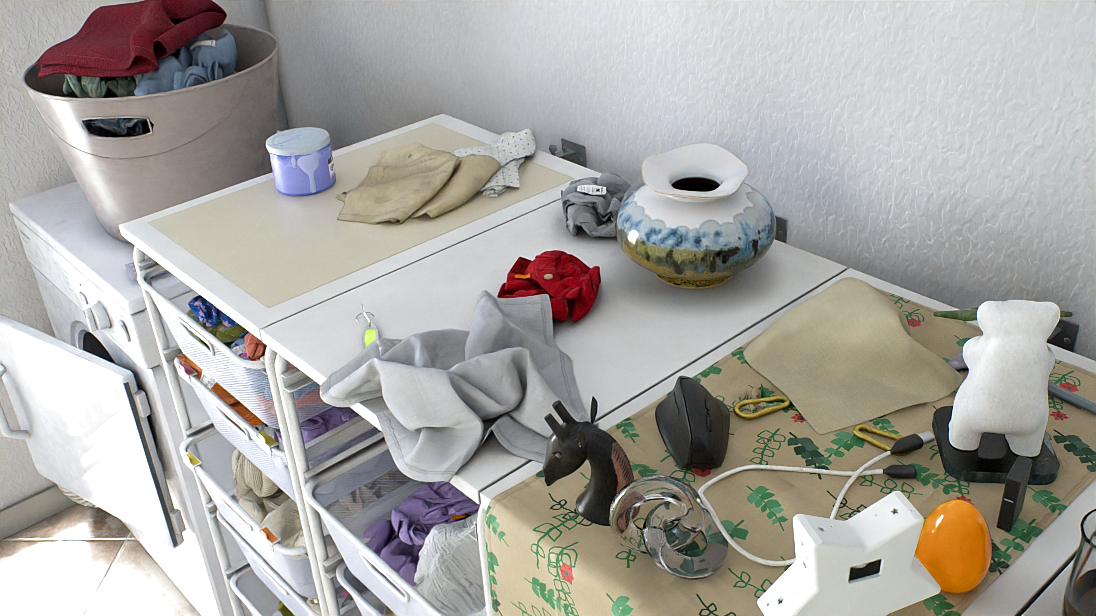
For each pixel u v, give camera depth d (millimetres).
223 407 1569
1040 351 934
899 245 1438
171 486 2040
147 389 1898
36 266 2191
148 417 1971
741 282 1343
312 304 1355
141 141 1803
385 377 1115
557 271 1326
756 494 992
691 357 1203
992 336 946
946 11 1262
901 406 1094
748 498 992
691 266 1264
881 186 1424
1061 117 1206
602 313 1297
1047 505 964
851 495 990
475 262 1428
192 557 2134
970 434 1003
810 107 1462
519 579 1009
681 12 1573
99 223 2053
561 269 1339
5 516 2542
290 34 2509
